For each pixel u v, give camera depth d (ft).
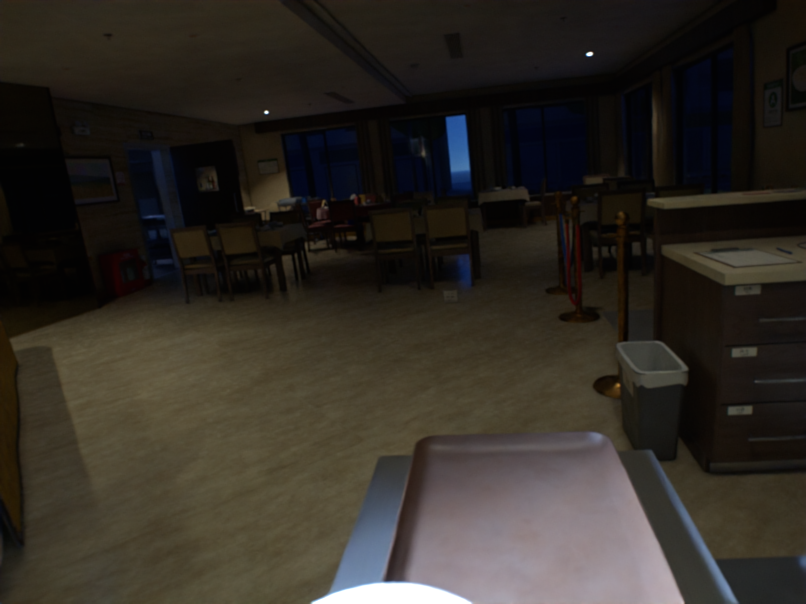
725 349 5.686
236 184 27.416
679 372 6.226
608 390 8.721
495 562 1.804
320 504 6.506
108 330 16.484
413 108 33.625
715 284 5.687
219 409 9.674
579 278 12.624
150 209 38.043
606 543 1.833
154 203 37.877
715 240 7.315
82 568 5.624
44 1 10.528
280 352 12.680
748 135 16.056
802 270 5.296
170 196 28.164
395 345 12.377
